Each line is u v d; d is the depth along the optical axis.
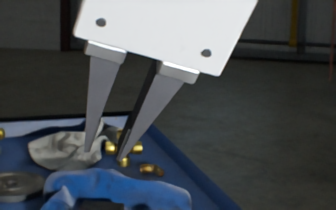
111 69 0.399
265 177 3.612
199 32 0.365
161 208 0.980
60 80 6.200
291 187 3.458
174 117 4.896
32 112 4.955
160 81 0.405
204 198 1.039
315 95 5.768
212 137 4.385
